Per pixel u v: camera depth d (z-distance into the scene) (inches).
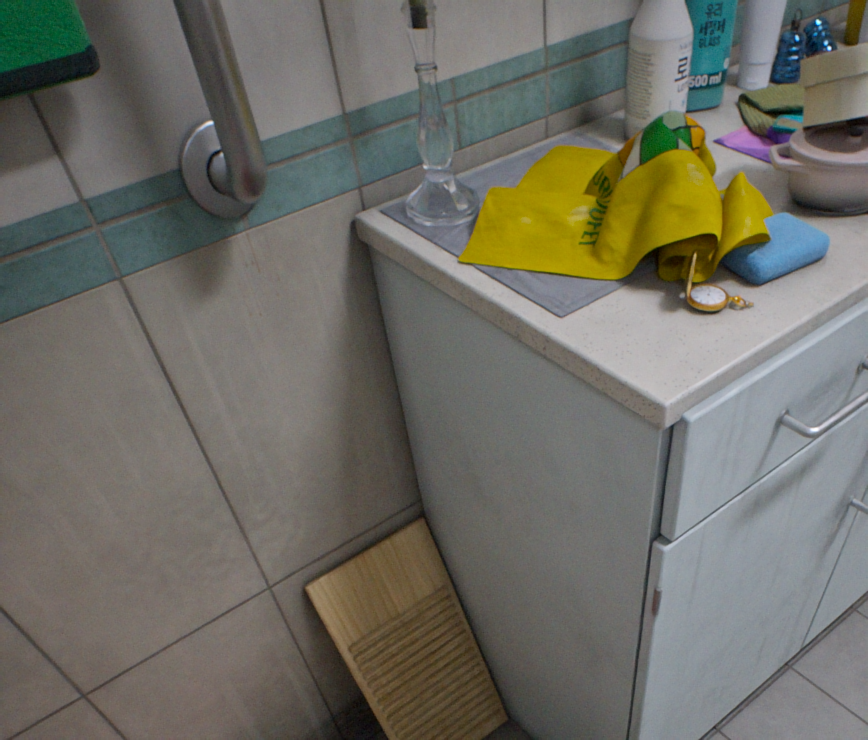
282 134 26.48
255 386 31.47
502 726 51.94
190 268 27.06
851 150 27.55
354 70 26.80
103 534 30.86
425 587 44.26
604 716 39.86
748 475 28.31
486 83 30.32
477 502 36.80
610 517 28.74
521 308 25.61
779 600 40.44
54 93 21.82
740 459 27.05
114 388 27.76
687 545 28.40
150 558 32.98
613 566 30.59
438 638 45.93
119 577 32.51
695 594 31.88
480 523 37.92
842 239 27.93
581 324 24.98
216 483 32.96
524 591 38.55
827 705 52.49
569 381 25.91
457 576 44.55
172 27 22.72
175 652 37.01
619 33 33.01
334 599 40.96
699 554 29.66
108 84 22.51
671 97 31.34
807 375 26.62
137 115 23.42
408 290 30.51
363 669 43.37
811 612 46.39
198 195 25.62
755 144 32.69
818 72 26.52
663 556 27.73
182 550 33.82
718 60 33.52
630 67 31.07
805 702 52.66
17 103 21.42
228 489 33.54
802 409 28.03
